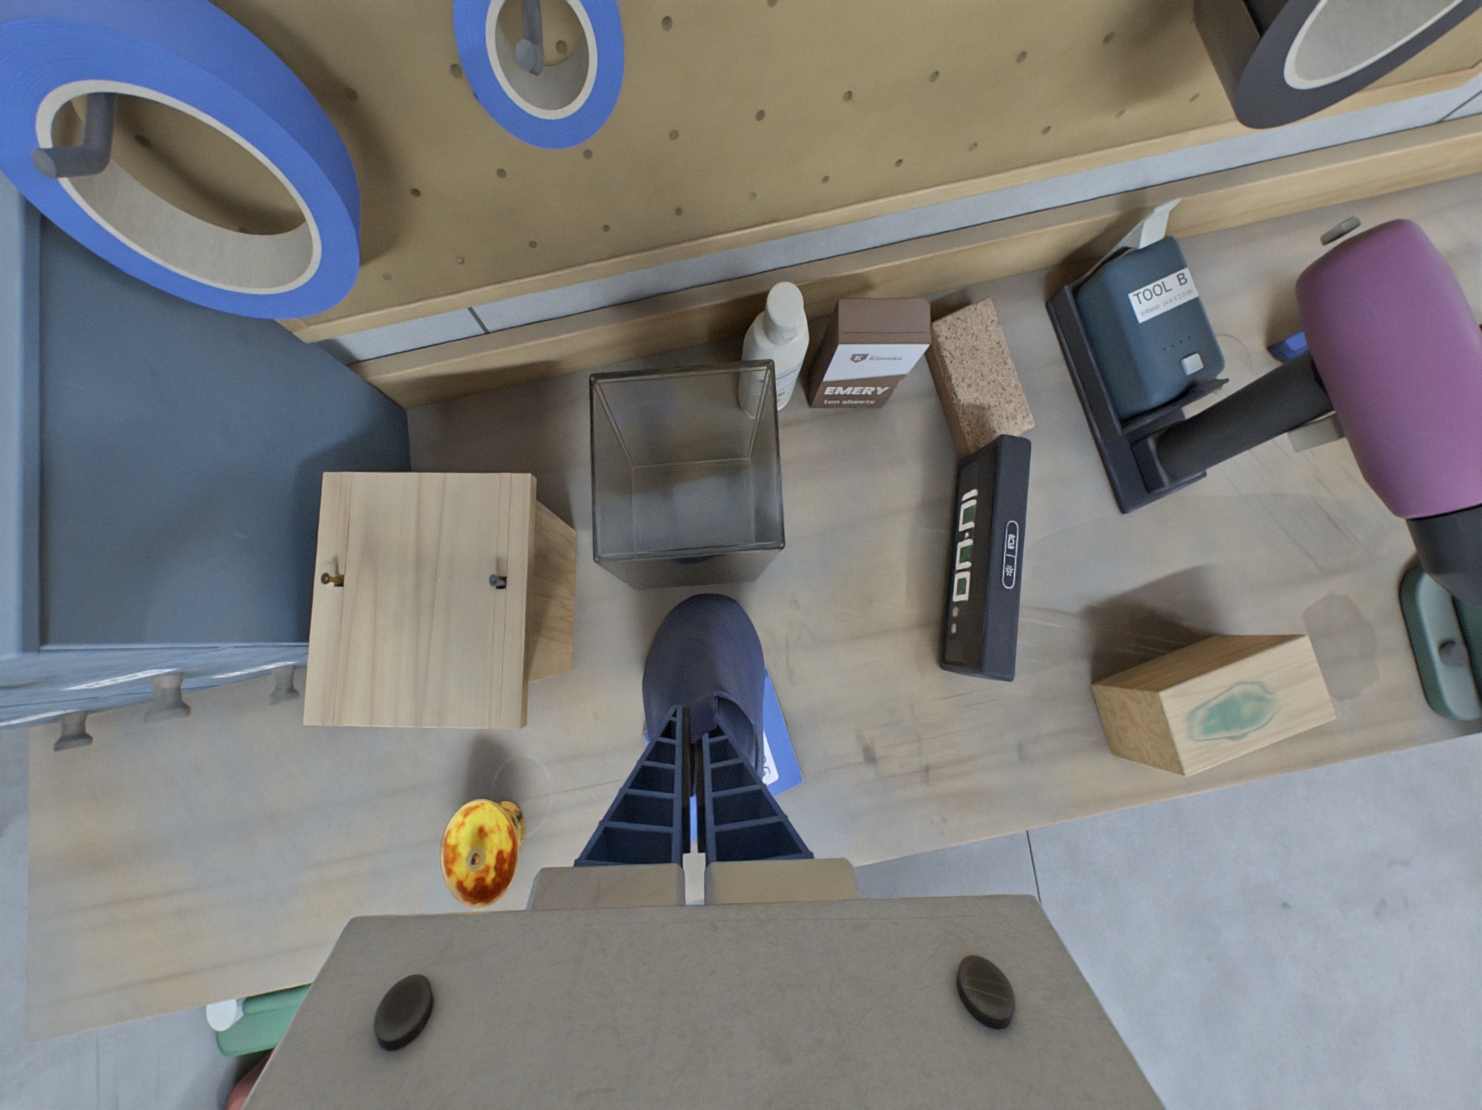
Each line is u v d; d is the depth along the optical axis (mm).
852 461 490
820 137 304
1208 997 1205
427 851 465
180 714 337
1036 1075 52
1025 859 1246
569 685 476
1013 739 460
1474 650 437
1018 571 399
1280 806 1242
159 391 265
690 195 324
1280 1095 1181
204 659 312
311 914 463
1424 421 288
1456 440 281
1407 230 290
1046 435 487
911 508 483
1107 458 476
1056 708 462
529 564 328
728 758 129
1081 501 480
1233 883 1228
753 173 318
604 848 102
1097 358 466
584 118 204
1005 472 406
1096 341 462
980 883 1244
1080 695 462
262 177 260
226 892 467
